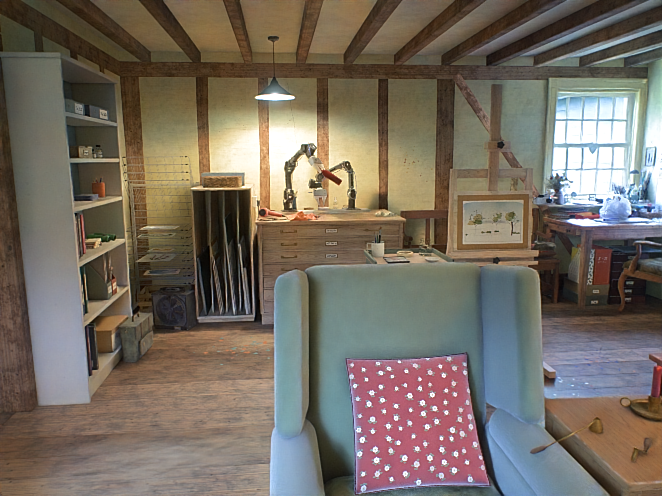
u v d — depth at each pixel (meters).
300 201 5.035
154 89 4.737
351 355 1.648
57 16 3.366
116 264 3.760
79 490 2.189
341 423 1.646
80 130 3.589
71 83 3.535
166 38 4.194
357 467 1.491
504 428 1.547
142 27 3.841
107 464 2.374
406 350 1.665
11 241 2.721
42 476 2.287
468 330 1.685
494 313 1.627
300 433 1.472
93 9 3.221
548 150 5.177
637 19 3.580
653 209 5.020
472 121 5.077
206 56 4.736
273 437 1.517
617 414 1.557
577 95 5.251
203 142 4.848
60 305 2.863
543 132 5.166
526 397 1.502
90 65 3.945
